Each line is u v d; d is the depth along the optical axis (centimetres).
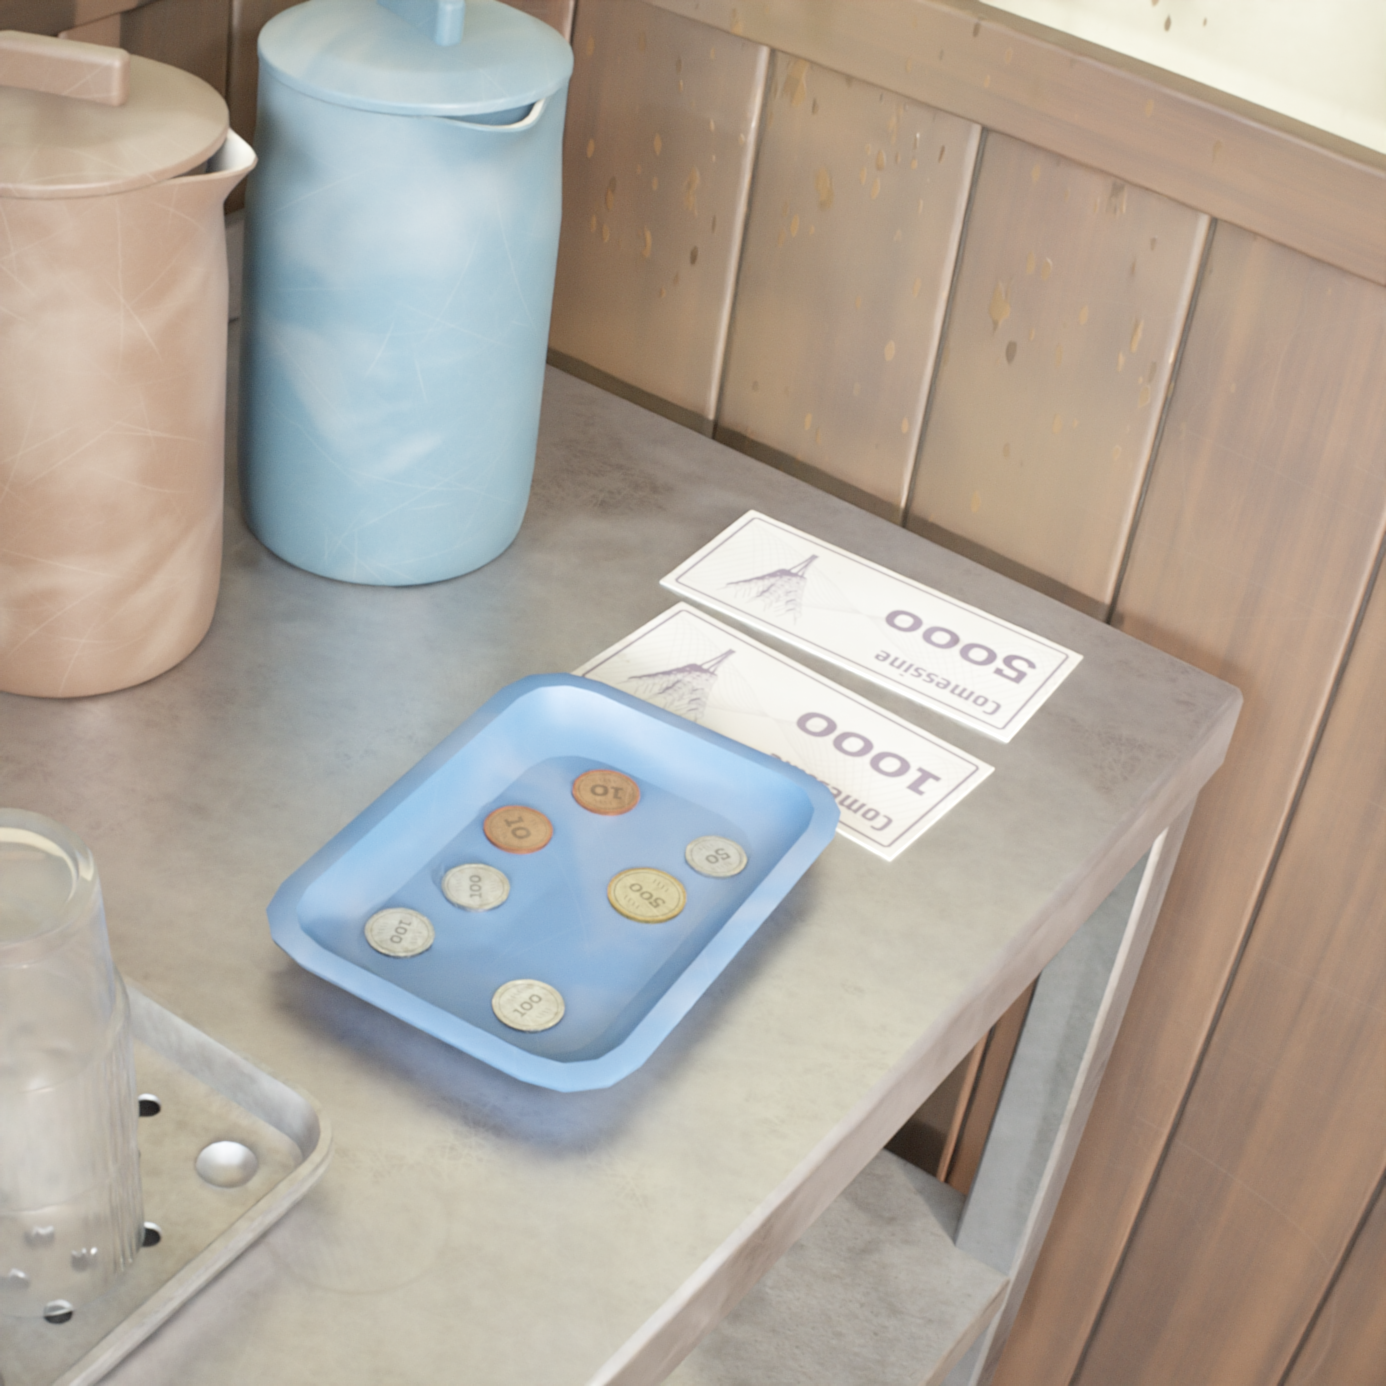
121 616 80.5
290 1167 65.1
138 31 93.9
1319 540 92.0
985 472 100.2
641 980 73.8
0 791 77.5
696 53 99.1
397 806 76.7
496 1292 63.4
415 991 72.1
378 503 87.5
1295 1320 111.2
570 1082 67.7
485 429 87.4
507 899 76.1
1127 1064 110.3
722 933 73.7
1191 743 88.8
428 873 76.6
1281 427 90.8
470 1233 65.0
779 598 92.9
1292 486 91.7
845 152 97.1
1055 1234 118.3
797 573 94.5
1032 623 94.0
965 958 77.2
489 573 91.9
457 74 79.1
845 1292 107.7
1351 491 90.2
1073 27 88.3
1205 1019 106.4
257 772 80.2
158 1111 66.9
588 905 76.4
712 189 101.9
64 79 73.0
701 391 107.4
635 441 101.6
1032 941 79.4
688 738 81.9
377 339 83.3
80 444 75.6
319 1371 60.3
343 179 80.1
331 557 89.2
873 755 85.4
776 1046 72.8
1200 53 85.6
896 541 97.7
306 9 82.6
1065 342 94.9
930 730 87.3
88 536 77.9
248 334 86.7
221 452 82.3
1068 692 90.4
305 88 78.8
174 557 80.9
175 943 72.8
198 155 73.0
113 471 76.8
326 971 70.0
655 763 82.3
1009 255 94.6
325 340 83.7
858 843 81.4
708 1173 68.1
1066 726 88.6
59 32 87.7
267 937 73.7
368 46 79.9
